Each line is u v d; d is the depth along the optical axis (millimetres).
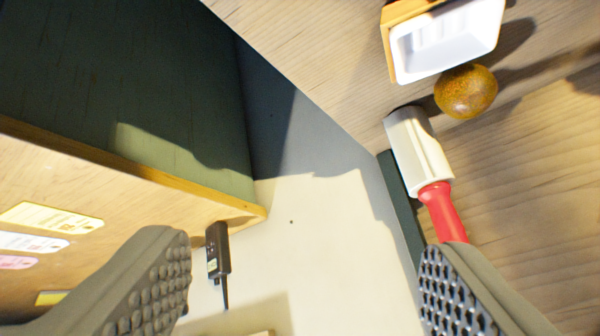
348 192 715
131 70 651
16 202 533
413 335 564
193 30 907
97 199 573
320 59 418
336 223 708
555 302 472
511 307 60
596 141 503
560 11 421
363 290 634
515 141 563
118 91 603
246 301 769
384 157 653
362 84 474
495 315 59
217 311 805
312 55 410
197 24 938
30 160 449
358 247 666
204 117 790
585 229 479
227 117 874
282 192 811
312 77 443
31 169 466
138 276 65
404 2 351
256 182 866
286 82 921
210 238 751
